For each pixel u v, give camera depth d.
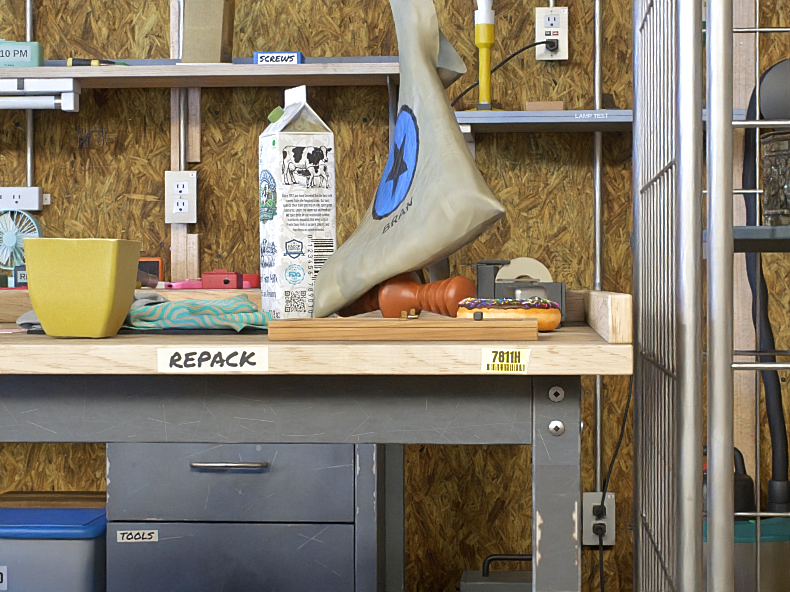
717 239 1.553
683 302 1.584
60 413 1.585
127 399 1.580
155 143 4.210
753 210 4.012
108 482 3.463
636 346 2.350
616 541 4.134
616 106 4.128
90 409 1.582
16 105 3.953
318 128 2.121
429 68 2.060
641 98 2.345
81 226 4.224
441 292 1.970
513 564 4.152
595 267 4.108
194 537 3.451
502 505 4.153
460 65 2.127
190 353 1.524
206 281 3.470
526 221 4.146
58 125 4.227
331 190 2.112
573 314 2.377
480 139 4.152
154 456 3.456
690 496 1.582
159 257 4.012
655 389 2.069
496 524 4.155
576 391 1.550
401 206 2.028
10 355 1.537
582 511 4.140
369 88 4.171
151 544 3.457
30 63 3.975
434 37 2.090
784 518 3.831
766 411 3.889
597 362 1.499
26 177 4.206
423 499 4.167
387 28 4.167
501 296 2.126
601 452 4.109
